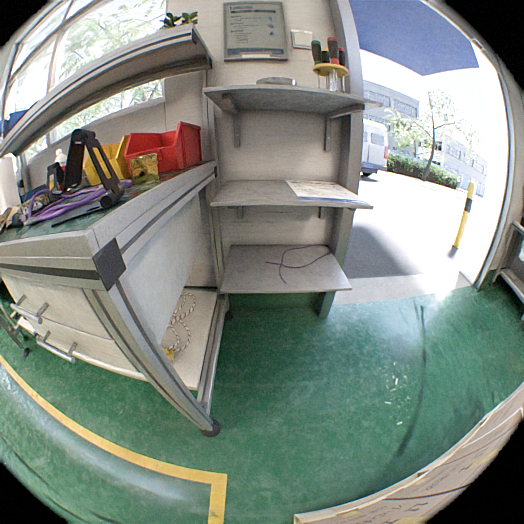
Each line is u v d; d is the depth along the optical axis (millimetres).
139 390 655
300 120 628
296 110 594
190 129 484
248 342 910
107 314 190
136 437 464
